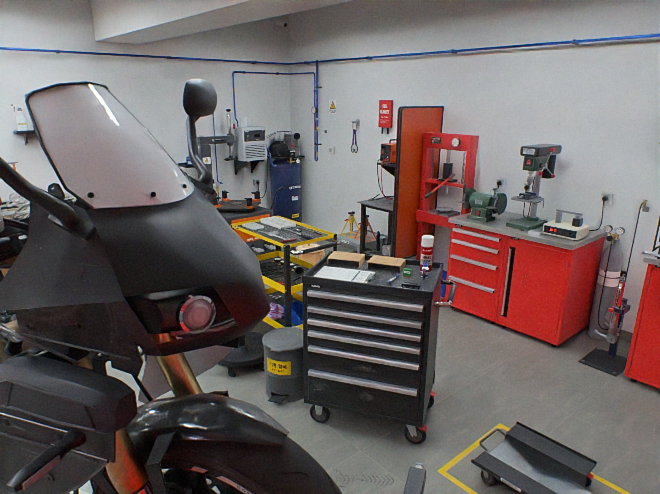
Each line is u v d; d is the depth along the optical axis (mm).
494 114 4343
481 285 4117
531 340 3868
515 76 4130
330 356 2660
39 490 808
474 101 4467
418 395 2552
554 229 3613
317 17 5819
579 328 3927
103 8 4524
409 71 4954
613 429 2834
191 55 5529
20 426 772
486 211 4048
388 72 5163
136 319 674
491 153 4440
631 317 3807
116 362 723
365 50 5347
